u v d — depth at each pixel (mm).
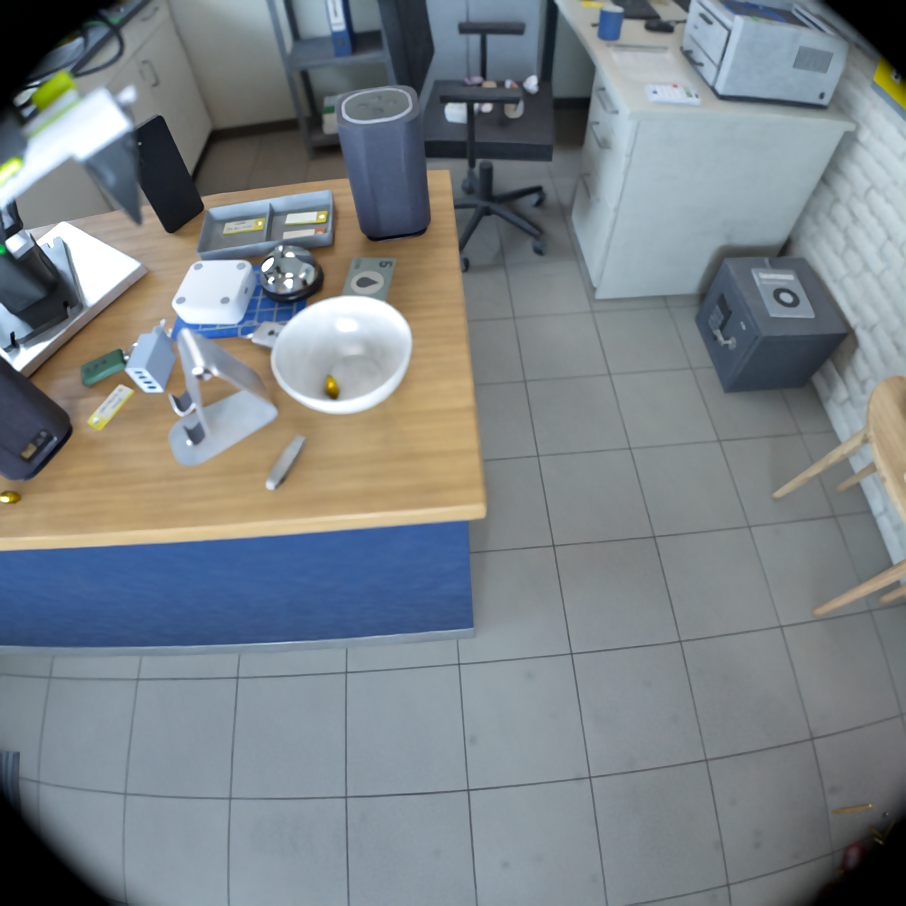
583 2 1695
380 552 650
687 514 1497
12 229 561
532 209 2221
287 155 2525
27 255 599
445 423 559
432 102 1734
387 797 1161
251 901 1041
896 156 1190
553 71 2491
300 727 1243
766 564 1412
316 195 743
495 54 1984
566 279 1995
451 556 690
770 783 1135
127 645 1190
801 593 1365
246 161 2519
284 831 1123
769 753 1170
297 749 1217
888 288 1319
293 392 500
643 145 1389
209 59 2263
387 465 535
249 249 690
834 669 1258
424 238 712
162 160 666
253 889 1056
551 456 1606
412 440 549
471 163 1615
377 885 1065
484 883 1064
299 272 629
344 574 727
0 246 315
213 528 507
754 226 1659
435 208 746
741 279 1563
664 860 1069
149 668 1316
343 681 1298
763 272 1564
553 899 1041
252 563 652
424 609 986
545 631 1347
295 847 1106
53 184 1366
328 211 746
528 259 2058
